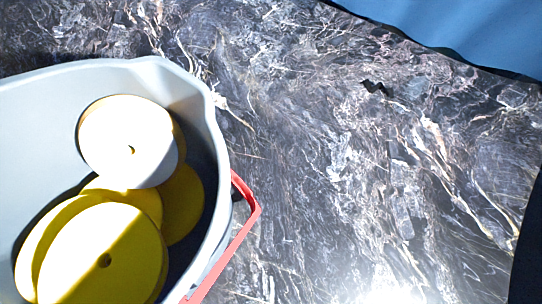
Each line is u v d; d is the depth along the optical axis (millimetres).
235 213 529
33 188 413
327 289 488
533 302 1186
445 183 551
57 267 359
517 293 1192
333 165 561
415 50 654
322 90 616
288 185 547
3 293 390
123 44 654
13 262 436
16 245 452
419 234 519
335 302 482
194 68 632
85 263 359
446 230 522
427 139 581
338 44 657
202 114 337
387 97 612
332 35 665
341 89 618
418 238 517
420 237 517
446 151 573
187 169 480
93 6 690
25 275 395
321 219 527
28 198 417
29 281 393
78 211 419
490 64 634
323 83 622
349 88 619
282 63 638
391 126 590
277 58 643
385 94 614
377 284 491
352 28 673
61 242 367
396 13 644
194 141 466
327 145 575
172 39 658
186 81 319
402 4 618
